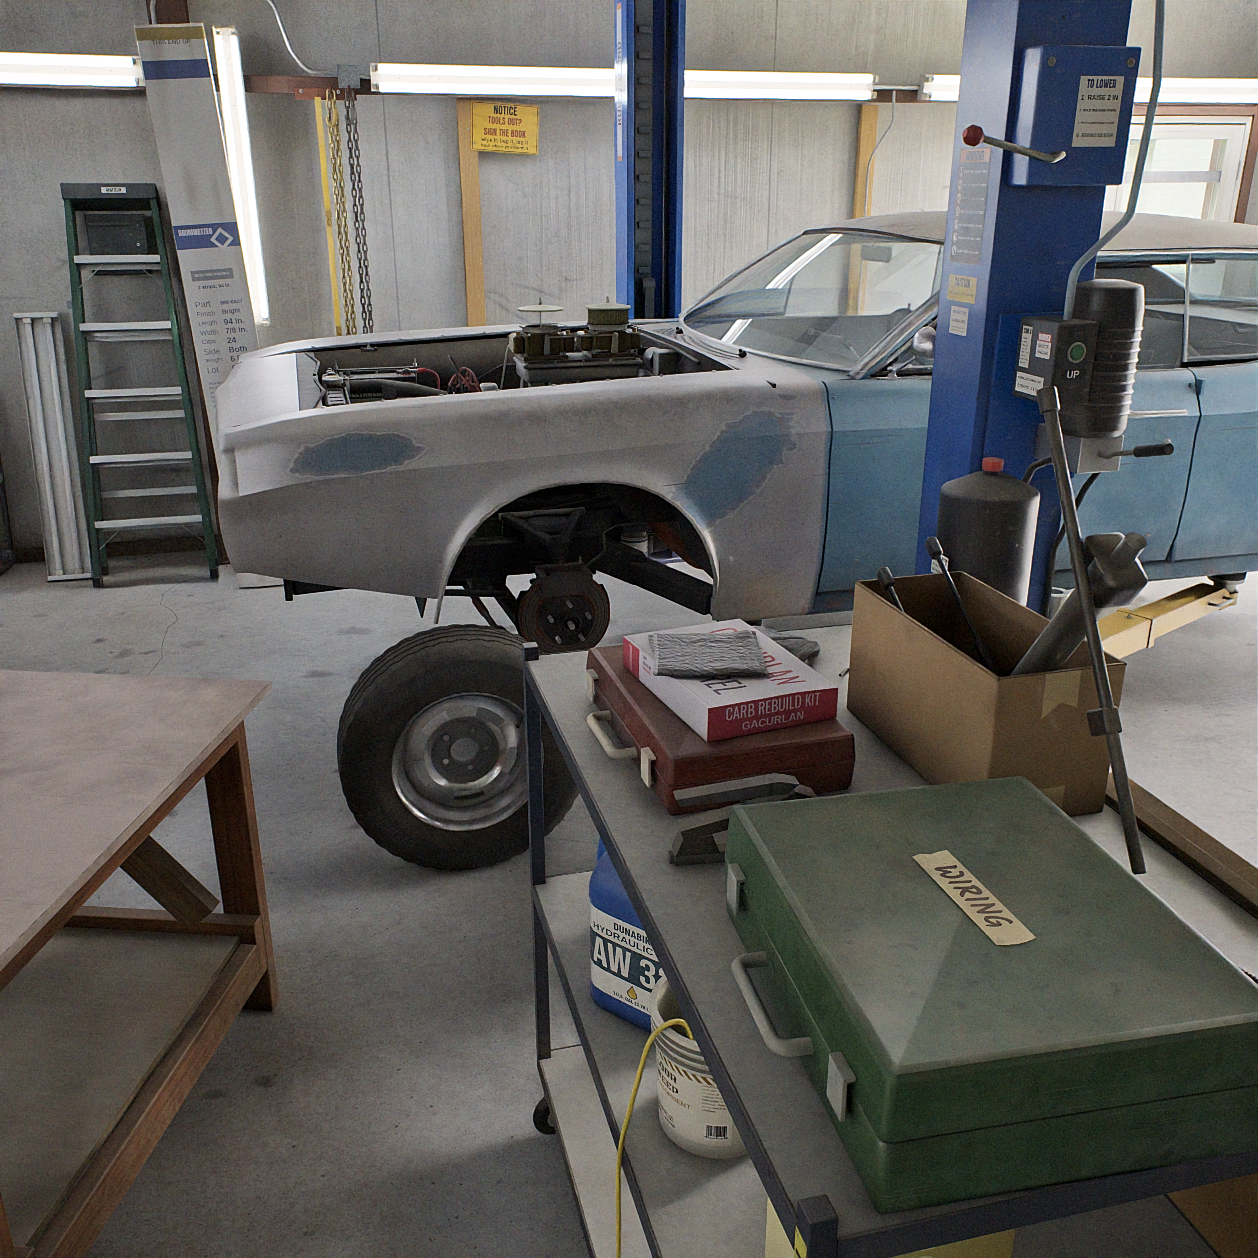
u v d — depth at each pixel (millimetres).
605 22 5774
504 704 3177
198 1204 2223
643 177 5427
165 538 6060
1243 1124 996
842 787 1608
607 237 6123
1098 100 2429
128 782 2075
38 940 1802
